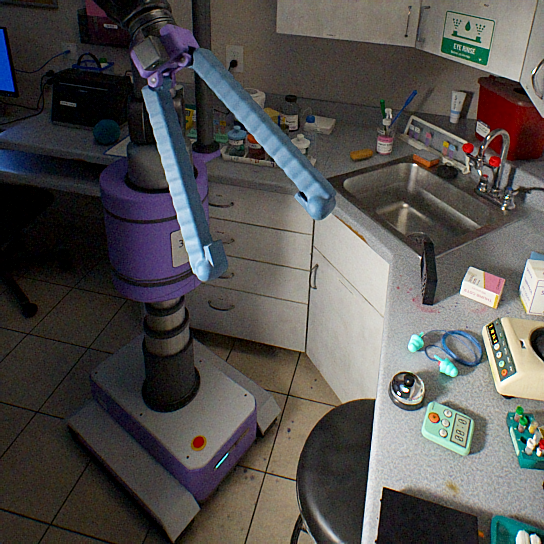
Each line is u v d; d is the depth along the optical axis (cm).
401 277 126.2
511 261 135.1
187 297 199.6
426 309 116.0
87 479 158.8
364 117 217.8
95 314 223.8
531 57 130.9
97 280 244.4
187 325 155.0
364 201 182.0
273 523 150.3
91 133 196.2
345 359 170.0
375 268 145.5
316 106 220.8
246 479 161.7
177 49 62.6
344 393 174.6
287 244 179.2
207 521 149.8
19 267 238.1
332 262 166.7
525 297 118.2
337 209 155.4
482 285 118.6
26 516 148.4
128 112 118.3
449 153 188.4
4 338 208.4
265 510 153.5
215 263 63.1
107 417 165.2
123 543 143.3
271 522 150.6
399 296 119.6
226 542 145.0
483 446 85.8
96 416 165.3
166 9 67.3
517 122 165.8
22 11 237.2
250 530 148.3
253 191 173.8
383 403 92.4
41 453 165.5
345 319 165.5
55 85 199.2
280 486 160.3
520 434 85.8
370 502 76.4
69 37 237.0
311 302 185.2
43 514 148.9
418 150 191.2
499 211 158.6
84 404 171.3
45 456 164.7
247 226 180.0
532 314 116.6
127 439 158.7
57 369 196.0
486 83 179.0
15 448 166.5
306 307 188.3
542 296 114.3
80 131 197.3
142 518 149.5
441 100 210.0
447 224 177.2
